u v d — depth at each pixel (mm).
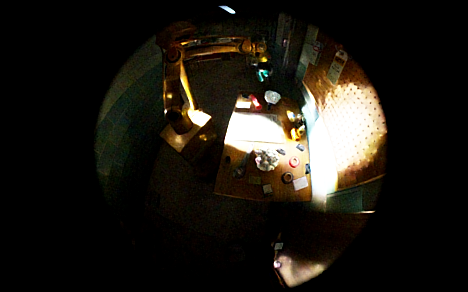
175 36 207
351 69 141
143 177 1207
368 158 137
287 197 450
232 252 903
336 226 188
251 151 561
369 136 134
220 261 833
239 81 2483
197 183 1352
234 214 1175
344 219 169
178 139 674
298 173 500
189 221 1102
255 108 705
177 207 1180
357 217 122
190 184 1343
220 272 728
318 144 466
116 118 612
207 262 806
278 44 1210
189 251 872
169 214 1117
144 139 1207
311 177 491
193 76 2889
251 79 2543
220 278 663
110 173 571
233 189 477
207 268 749
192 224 1086
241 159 542
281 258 419
